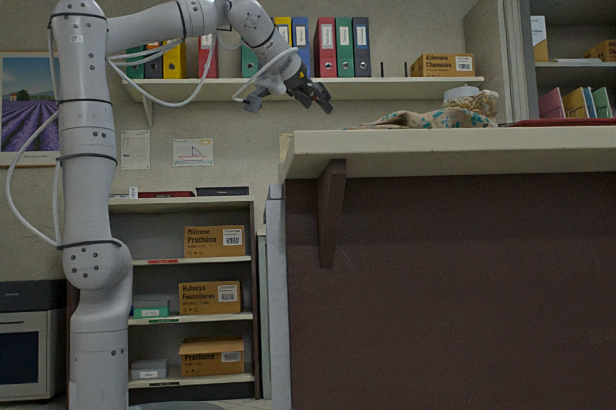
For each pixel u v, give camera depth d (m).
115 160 0.968
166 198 2.508
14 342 2.731
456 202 0.891
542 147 0.713
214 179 2.970
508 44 2.765
